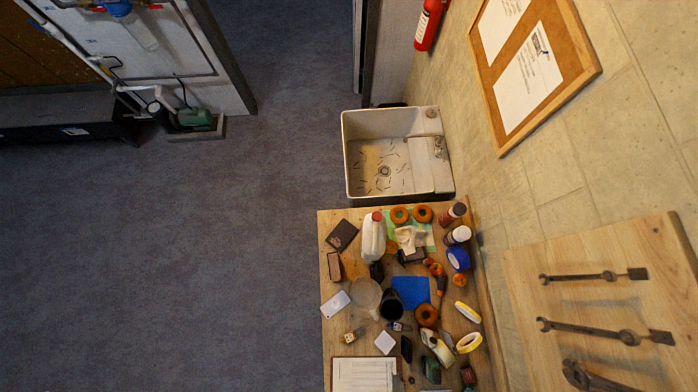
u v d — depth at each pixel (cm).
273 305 214.7
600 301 67.0
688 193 50.2
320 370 201.5
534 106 85.6
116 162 250.8
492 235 118.3
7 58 186.8
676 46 50.4
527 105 88.7
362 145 194.8
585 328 65.1
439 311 128.7
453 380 121.3
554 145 80.7
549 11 77.2
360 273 134.8
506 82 98.6
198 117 235.5
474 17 116.2
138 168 249.1
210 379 199.7
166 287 218.6
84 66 197.6
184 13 168.2
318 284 219.5
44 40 176.4
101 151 254.1
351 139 195.2
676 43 50.4
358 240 139.6
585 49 66.3
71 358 203.6
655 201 55.6
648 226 55.2
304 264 224.1
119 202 239.5
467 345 116.4
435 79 171.8
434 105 168.5
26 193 241.8
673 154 52.1
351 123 178.2
